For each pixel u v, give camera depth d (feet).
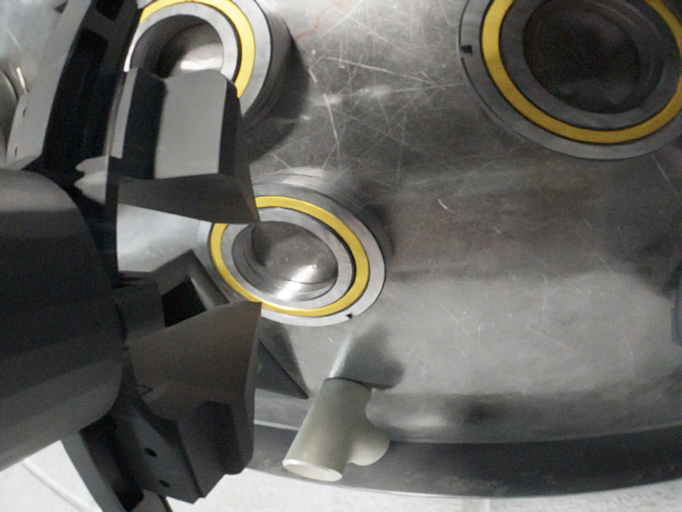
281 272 0.700
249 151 0.566
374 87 0.460
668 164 0.396
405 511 0.737
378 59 0.434
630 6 0.245
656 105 0.308
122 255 0.813
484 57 0.348
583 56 0.354
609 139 0.358
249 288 0.648
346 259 0.556
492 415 0.822
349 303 0.613
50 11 0.456
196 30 0.454
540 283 0.571
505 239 0.544
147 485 0.172
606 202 0.462
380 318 0.705
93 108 0.171
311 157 0.547
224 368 0.257
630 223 0.467
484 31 0.327
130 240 0.772
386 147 0.509
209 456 0.195
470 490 0.737
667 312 0.528
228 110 0.196
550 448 0.803
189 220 0.685
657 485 0.547
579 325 0.598
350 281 0.579
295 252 0.662
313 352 0.823
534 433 0.842
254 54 0.407
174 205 0.298
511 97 0.367
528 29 0.355
